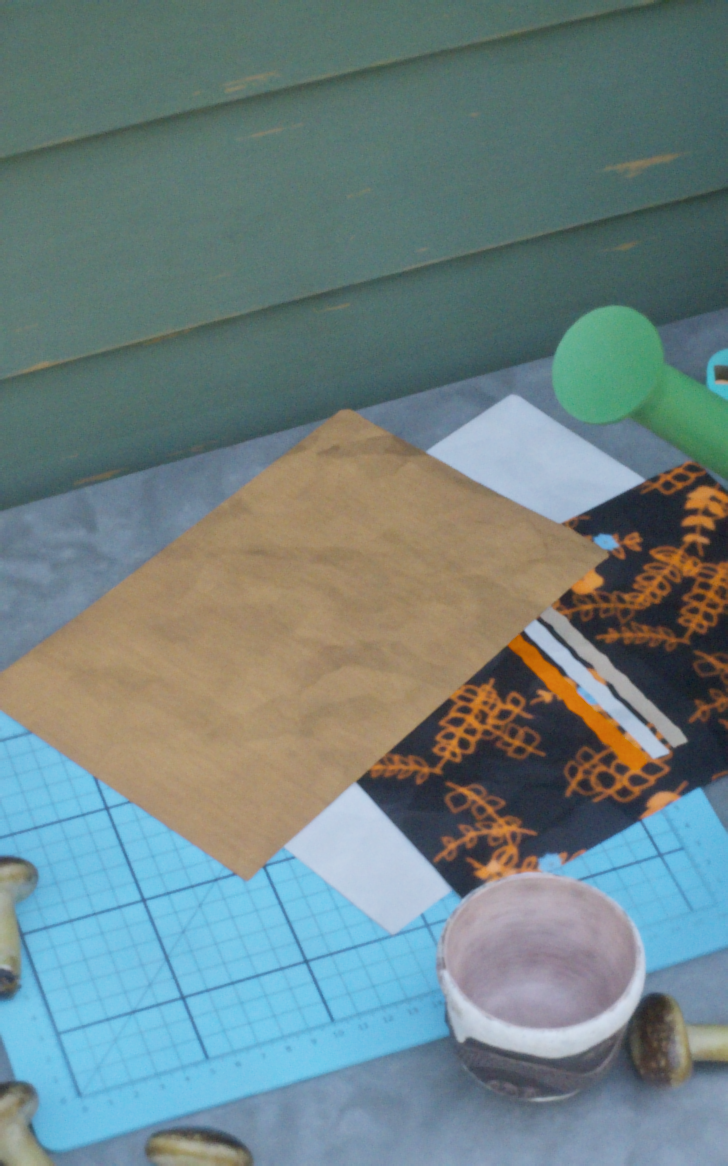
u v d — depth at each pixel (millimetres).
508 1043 928
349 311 1252
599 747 1093
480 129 1205
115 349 1210
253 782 1079
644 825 1068
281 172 1176
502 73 1190
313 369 1266
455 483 1207
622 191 1263
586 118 1226
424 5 1140
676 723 1104
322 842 1059
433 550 1174
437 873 1048
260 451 1225
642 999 982
